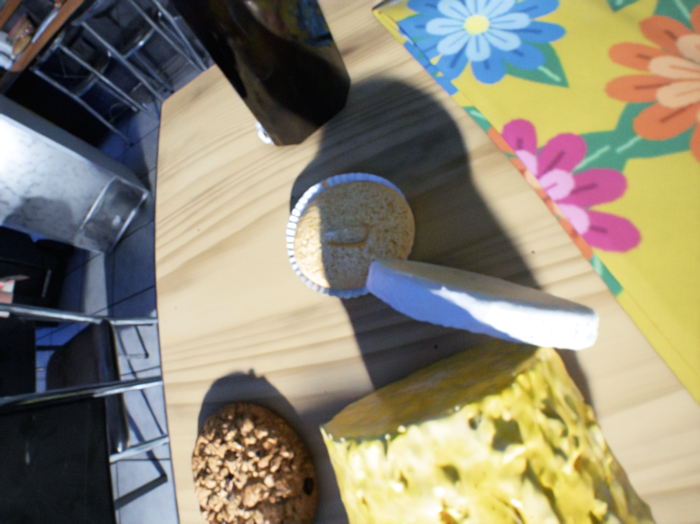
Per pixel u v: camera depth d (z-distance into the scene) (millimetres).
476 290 67
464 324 65
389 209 137
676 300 87
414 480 51
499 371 61
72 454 307
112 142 2032
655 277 92
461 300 67
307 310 157
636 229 100
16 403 298
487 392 52
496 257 125
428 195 149
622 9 126
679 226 93
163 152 270
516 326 60
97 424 349
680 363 83
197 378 173
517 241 123
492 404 51
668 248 93
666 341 87
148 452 1026
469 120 151
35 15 1302
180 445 162
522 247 121
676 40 111
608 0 131
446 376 83
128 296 1359
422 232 144
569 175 117
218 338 175
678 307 86
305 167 188
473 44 159
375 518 55
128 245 1488
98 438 341
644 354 89
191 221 218
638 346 91
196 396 169
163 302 205
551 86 132
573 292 107
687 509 71
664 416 81
